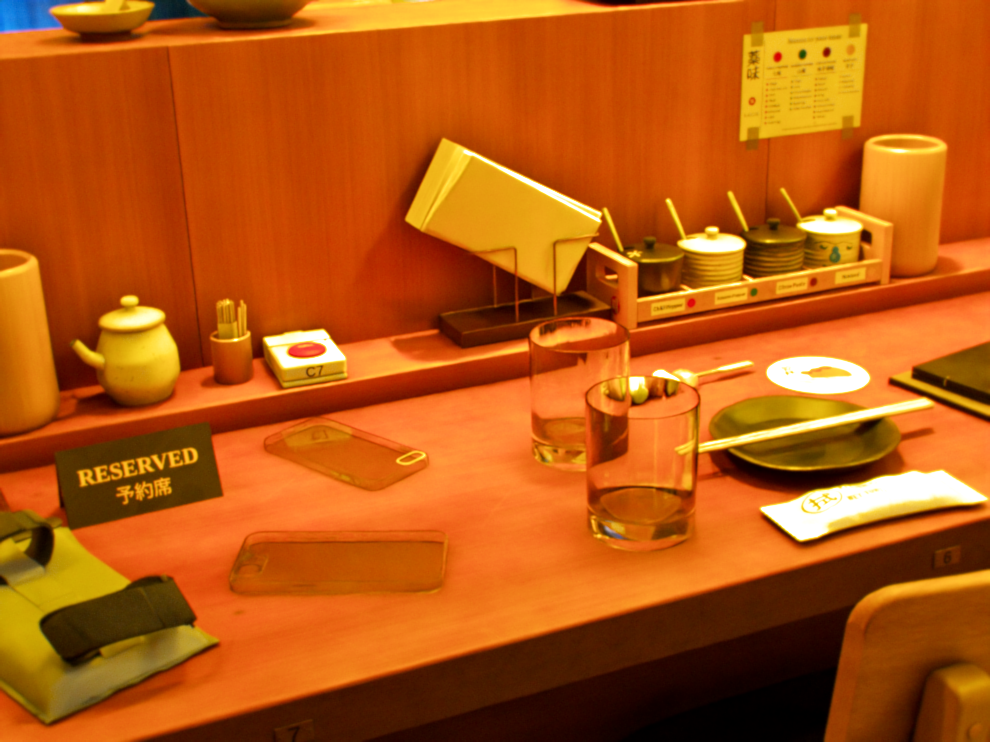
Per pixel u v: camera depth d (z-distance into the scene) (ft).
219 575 3.129
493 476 3.583
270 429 3.917
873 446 3.589
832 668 4.398
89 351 3.774
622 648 2.971
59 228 3.837
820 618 4.401
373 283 4.279
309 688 2.694
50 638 2.621
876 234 4.697
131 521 3.396
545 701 4.051
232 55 3.873
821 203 4.878
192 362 4.125
